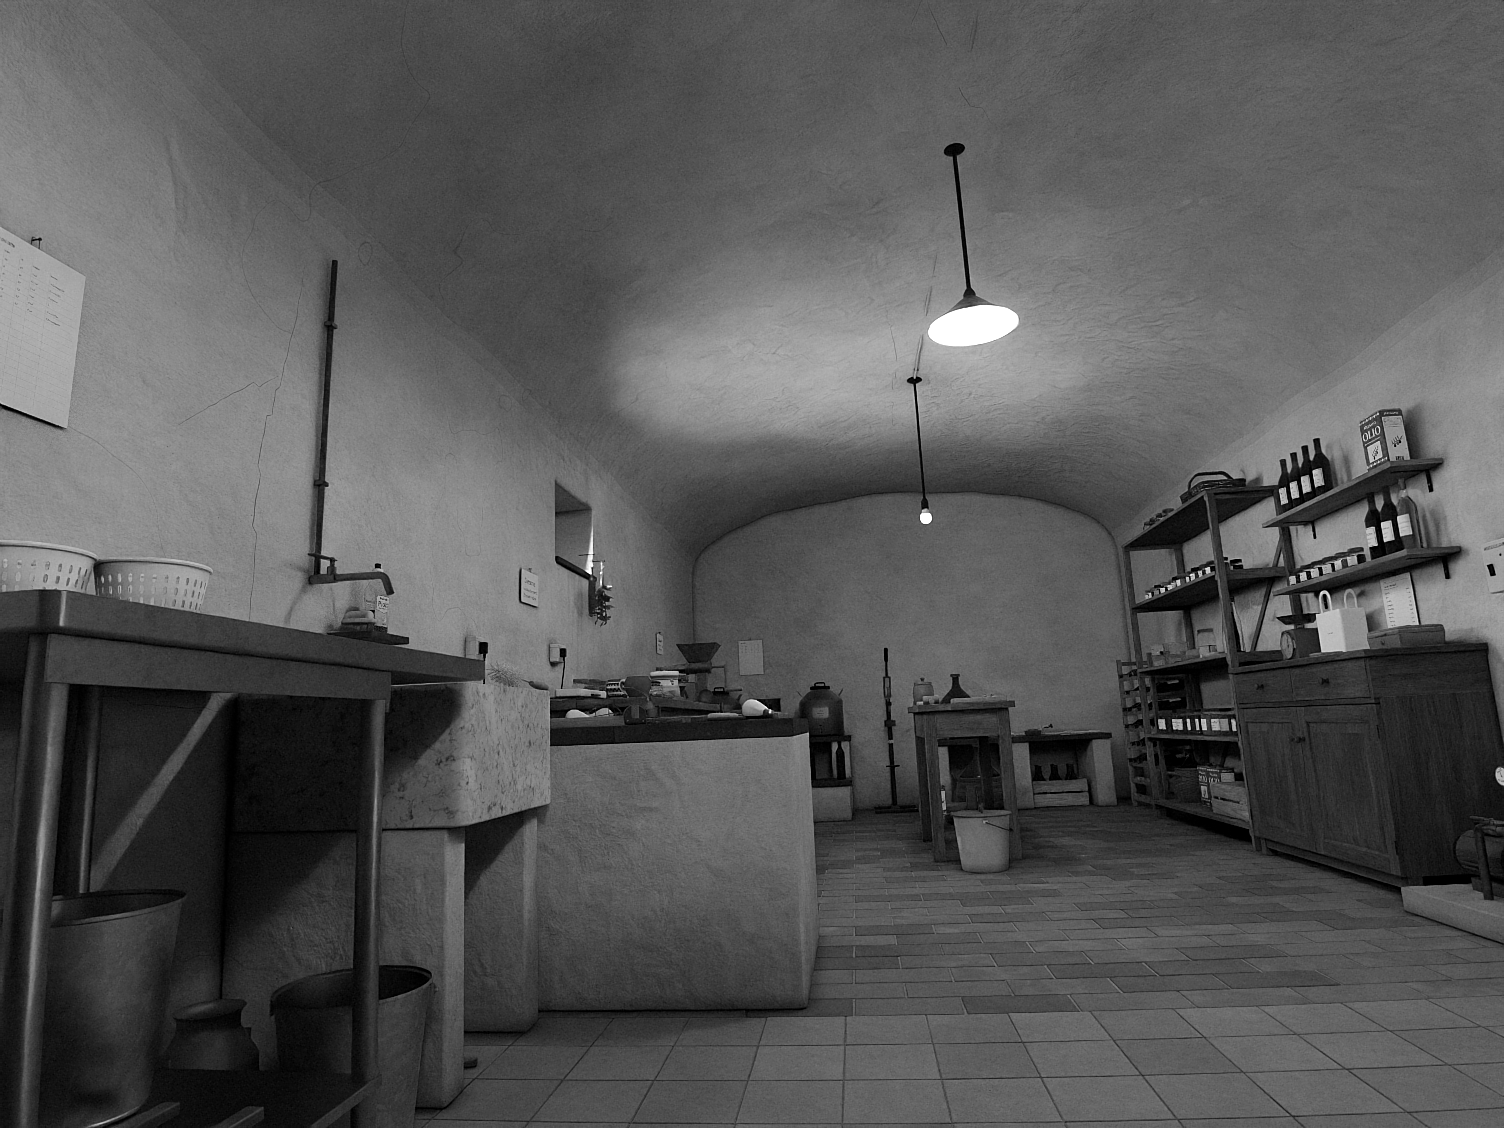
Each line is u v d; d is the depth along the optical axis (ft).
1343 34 7.828
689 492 20.487
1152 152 9.938
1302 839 12.031
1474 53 7.668
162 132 5.818
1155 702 19.199
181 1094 4.119
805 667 24.594
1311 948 8.190
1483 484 10.005
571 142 8.763
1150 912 10.071
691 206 10.393
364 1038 4.274
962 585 24.511
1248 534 16.173
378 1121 4.776
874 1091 5.574
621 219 10.168
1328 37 7.899
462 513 10.273
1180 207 10.782
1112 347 14.950
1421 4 7.355
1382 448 11.149
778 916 7.421
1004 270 12.738
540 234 9.867
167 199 5.846
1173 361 14.849
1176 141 9.639
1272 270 11.642
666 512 20.695
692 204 10.364
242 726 6.124
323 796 5.965
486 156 8.544
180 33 5.832
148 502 5.547
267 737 6.088
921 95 9.064
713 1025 6.980
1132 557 22.904
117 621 2.859
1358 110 8.691
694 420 16.650
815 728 22.596
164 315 5.773
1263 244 11.213
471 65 7.421
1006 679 23.912
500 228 9.484
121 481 5.338
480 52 7.331
